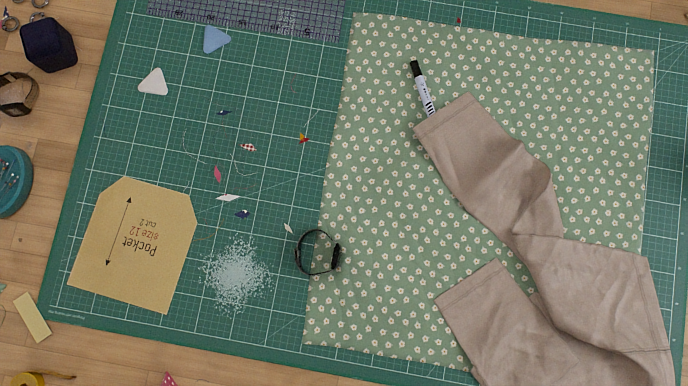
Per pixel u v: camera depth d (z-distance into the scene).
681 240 0.789
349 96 0.829
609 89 0.828
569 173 0.807
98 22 0.857
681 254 0.786
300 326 0.774
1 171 0.798
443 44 0.842
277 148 0.817
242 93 0.832
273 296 0.781
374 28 0.847
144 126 0.825
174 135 0.822
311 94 0.831
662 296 0.776
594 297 0.772
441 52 0.840
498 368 0.753
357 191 0.805
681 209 0.797
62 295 0.784
